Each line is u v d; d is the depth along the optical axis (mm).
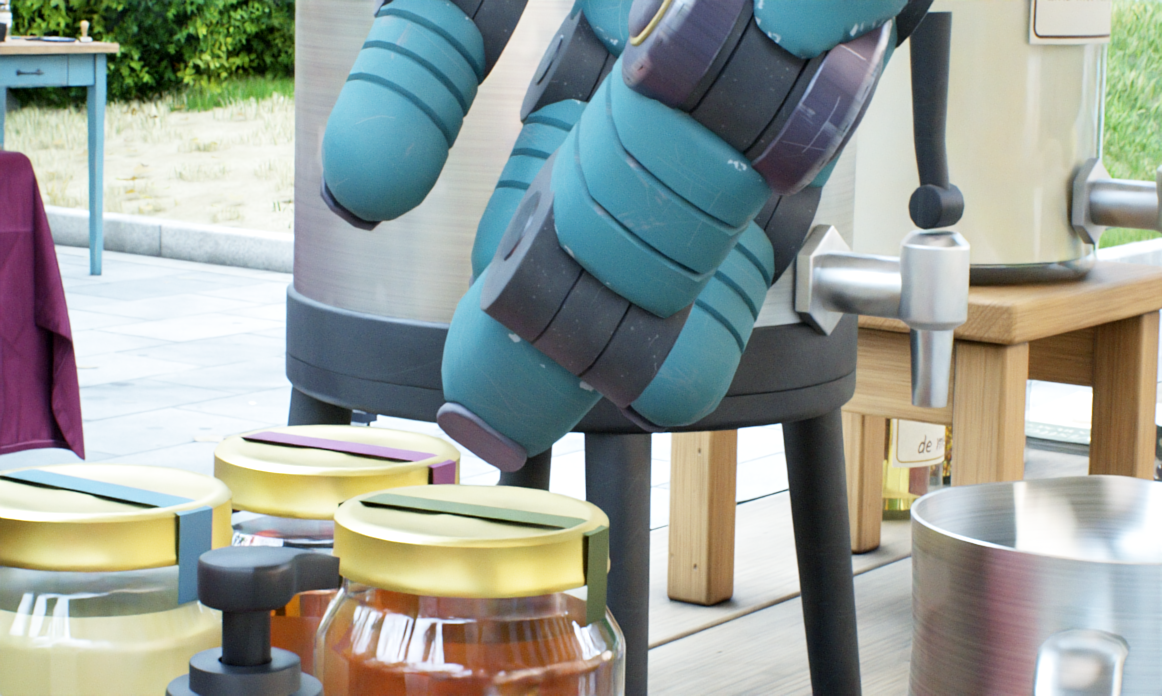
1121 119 13325
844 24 454
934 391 1042
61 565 783
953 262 1032
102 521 784
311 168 1085
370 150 550
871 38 459
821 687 1174
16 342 5338
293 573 584
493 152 1022
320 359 1077
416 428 7264
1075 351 1488
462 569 766
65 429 5435
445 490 838
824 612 1167
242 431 7142
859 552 1567
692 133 464
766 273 578
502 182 567
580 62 567
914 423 1653
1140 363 1460
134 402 7518
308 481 862
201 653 592
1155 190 1365
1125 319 1461
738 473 6782
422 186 557
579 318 488
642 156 468
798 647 1356
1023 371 1338
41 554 784
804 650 1350
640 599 1034
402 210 558
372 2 1043
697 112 462
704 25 452
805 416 1073
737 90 456
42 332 5388
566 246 482
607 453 1032
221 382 7913
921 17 580
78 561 783
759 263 576
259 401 7609
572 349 493
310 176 1087
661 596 1452
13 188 5300
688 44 453
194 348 8545
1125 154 12938
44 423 5412
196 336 8797
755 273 575
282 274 10460
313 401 1114
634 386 494
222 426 7206
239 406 7519
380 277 1050
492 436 521
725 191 469
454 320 523
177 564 796
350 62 1054
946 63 1034
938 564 700
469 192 1026
